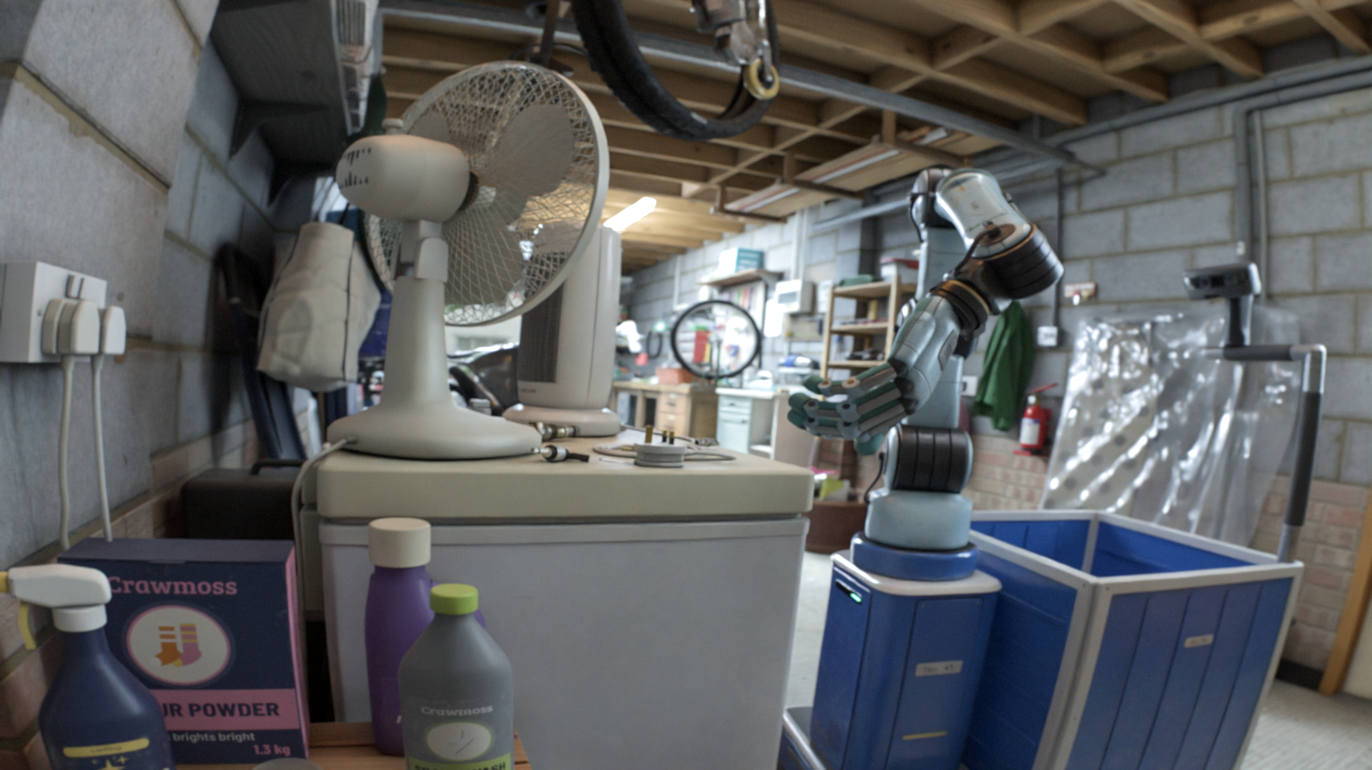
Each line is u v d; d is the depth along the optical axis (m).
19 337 0.398
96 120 0.496
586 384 1.097
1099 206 2.592
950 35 2.201
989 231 0.675
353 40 1.120
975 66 2.385
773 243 5.050
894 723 1.043
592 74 2.637
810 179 3.478
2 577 0.361
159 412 1.081
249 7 0.855
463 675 0.492
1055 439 2.805
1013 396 2.929
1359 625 1.676
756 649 0.839
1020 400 2.977
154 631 0.494
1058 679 0.950
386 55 2.326
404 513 0.666
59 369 0.515
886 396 0.645
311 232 1.316
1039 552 1.512
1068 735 0.932
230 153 1.310
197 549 0.537
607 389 1.134
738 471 0.803
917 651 1.032
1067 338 2.760
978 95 2.755
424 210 0.730
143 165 0.638
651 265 7.526
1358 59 1.544
